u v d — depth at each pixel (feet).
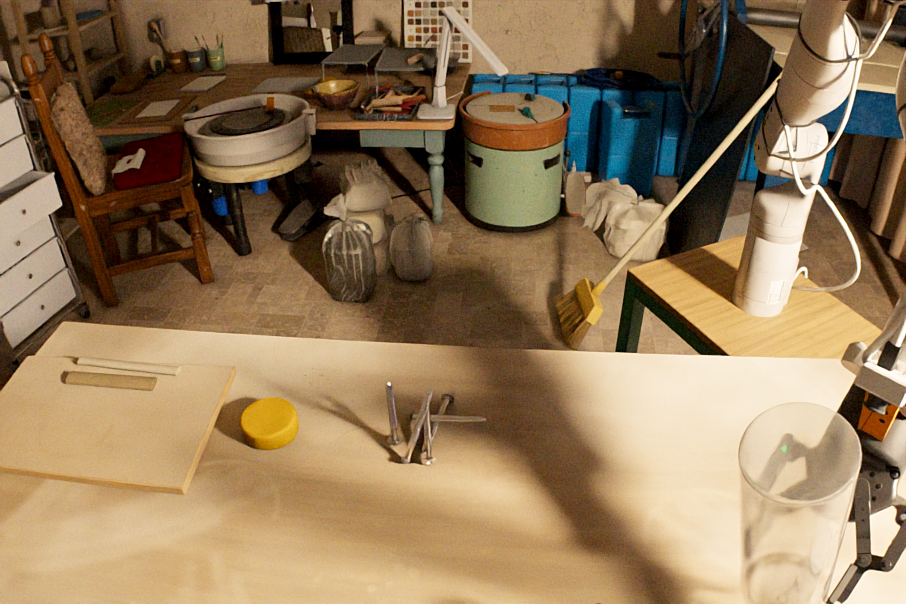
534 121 8.414
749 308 3.573
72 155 6.789
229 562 1.986
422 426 2.490
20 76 11.893
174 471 2.247
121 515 2.121
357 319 7.727
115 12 10.849
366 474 2.299
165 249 9.162
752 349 3.334
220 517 2.133
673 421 2.467
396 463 2.340
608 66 10.903
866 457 1.576
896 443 1.500
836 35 2.169
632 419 2.486
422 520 2.133
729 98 7.008
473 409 2.559
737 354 3.306
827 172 10.356
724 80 7.216
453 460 2.348
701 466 2.275
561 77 10.657
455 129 11.389
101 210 7.398
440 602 1.879
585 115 10.361
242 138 7.933
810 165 3.038
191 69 11.138
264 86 10.101
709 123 7.659
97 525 2.079
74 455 2.291
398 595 1.900
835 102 2.530
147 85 10.671
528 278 8.358
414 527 2.110
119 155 8.277
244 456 2.365
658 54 8.653
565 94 10.206
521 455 2.360
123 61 11.407
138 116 9.238
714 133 7.443
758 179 6.732
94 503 2.158
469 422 2.503
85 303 7.678
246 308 7.943
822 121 6.109
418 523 2.123
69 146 6.729
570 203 9.369
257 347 2.889
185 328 7.628
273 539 2.066
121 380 2.605
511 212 9.027
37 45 11.504
